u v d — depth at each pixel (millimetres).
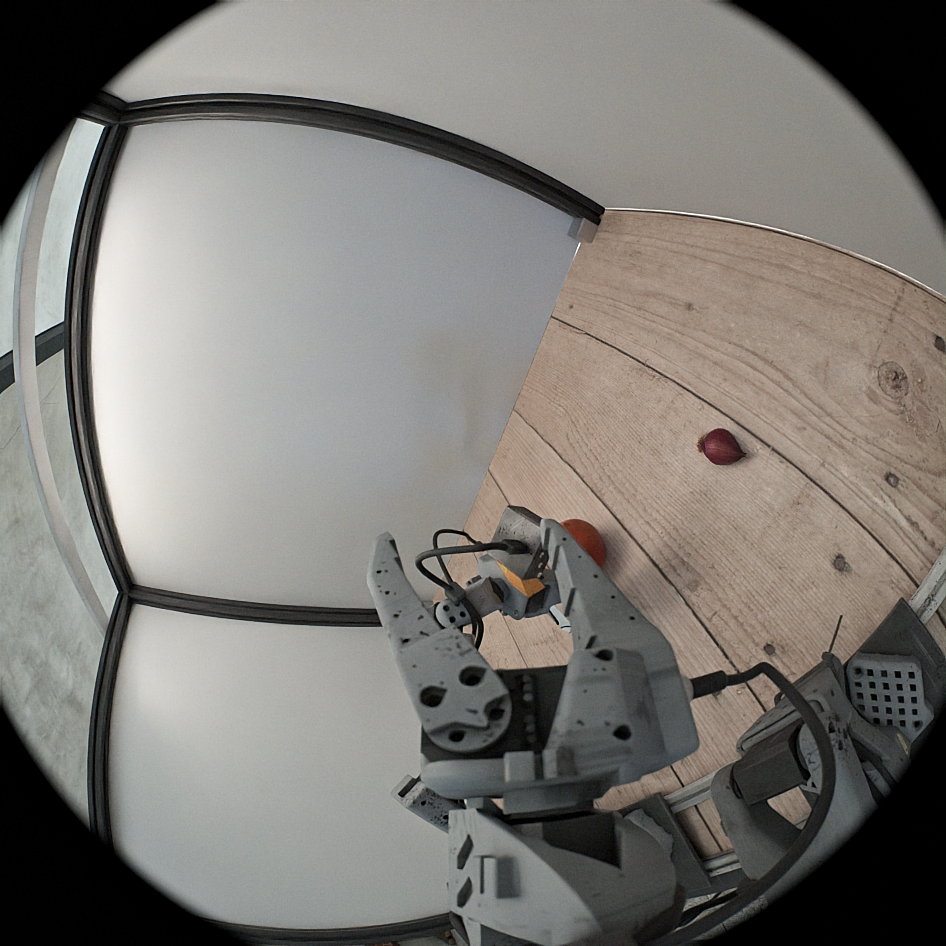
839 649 143
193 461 448
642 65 101
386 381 494
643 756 56
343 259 387
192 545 517
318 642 647
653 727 63
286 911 171
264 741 428
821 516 182
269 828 296
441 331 480
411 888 281
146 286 299
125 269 271
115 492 411
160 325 335
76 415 308
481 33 112
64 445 1232
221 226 305
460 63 155
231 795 315
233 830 262
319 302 406
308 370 448
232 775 346
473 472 628
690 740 60
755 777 77
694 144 161
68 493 1355
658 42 75
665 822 191
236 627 589
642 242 357
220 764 351
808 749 63
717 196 219
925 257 65
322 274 388
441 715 66
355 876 275
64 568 1249
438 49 138
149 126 172
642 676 75
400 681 641
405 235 394
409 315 454
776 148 107
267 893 188
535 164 345
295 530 574
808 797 97
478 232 418
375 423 523
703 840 164
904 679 71
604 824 52
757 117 91
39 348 635
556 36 100
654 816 204
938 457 94
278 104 227
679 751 58
